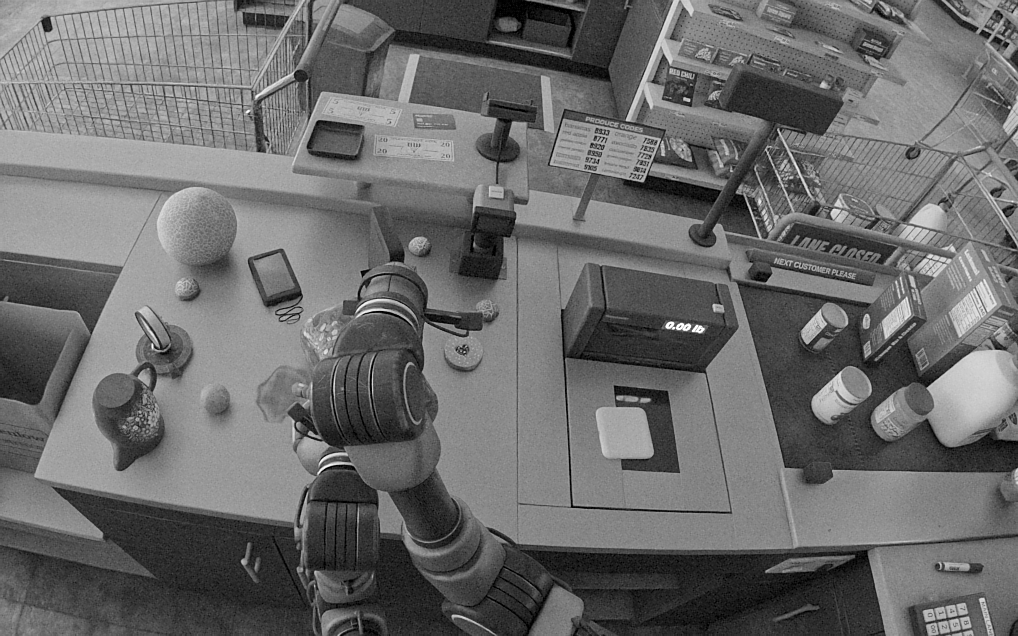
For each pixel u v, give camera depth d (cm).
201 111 265.9
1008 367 107.5
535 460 100.5
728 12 228.5
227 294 107.4
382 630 80.1
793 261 145.4
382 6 310.7
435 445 50.6
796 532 99.8
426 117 124.6
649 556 98.1
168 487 84.2
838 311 124.7
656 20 265.4
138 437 81.9
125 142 121.0
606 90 345.0
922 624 91.0
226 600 148.8
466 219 127.7
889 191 355.1
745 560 103.3
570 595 67.2
